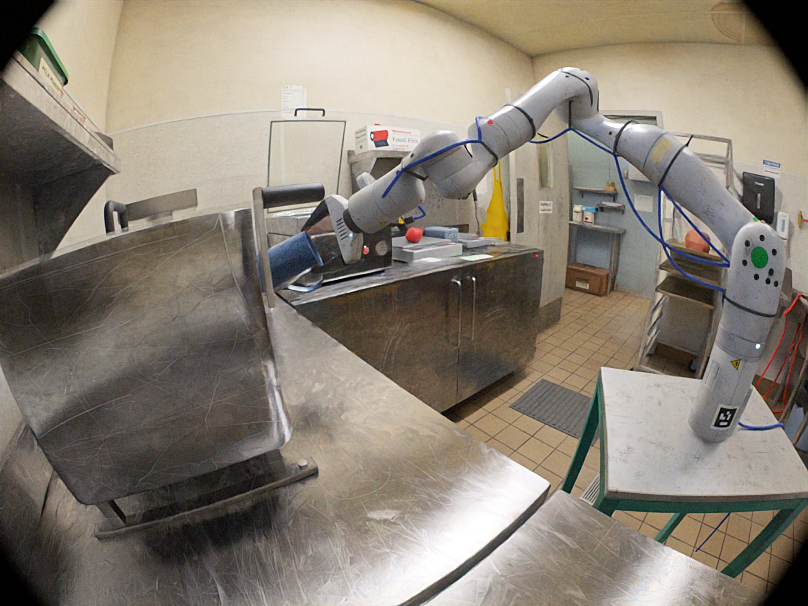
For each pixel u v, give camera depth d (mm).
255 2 1020
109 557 183
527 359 2069
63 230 437
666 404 417
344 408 513
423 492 345
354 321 1198
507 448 1550
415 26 1606
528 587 209
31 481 192
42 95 114
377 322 1261
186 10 830
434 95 1869
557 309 2947
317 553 263
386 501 335
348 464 394
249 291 270
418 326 1393
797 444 634
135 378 215
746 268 240
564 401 1857
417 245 1577
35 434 146
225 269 248
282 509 317
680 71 1292
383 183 470
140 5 656
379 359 1314
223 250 243
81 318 173
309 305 1075
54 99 142
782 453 206
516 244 2018
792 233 960
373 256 1302
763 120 879
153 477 235
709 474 253
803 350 827
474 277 1528
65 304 161
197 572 212
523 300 1847
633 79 1674
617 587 176
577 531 257
